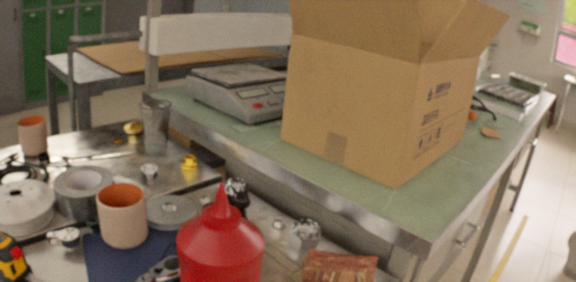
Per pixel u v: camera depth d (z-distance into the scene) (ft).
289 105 2.775
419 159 2.526
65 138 3.022
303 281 1.822
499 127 3.894
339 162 2.590
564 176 9.781
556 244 6.439
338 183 2.361
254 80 3.336
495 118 4.076
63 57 4.268
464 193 2.380
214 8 15.906
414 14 1.912
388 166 2.348
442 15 3.264
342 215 2.222
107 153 2.698
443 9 3.255
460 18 1.932
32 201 1.890
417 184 2.445
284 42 4.479
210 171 2.821
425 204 2.211
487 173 2.712
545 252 6.190
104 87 3.498
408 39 2.029
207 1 15.522
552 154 11.501
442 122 2.687
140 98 12.087
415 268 2.246
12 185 1.978
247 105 3.067
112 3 13.112
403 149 2.256
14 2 8.677
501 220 7.277
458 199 2.298
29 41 9.502
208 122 3.071
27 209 1.833
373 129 2.366
